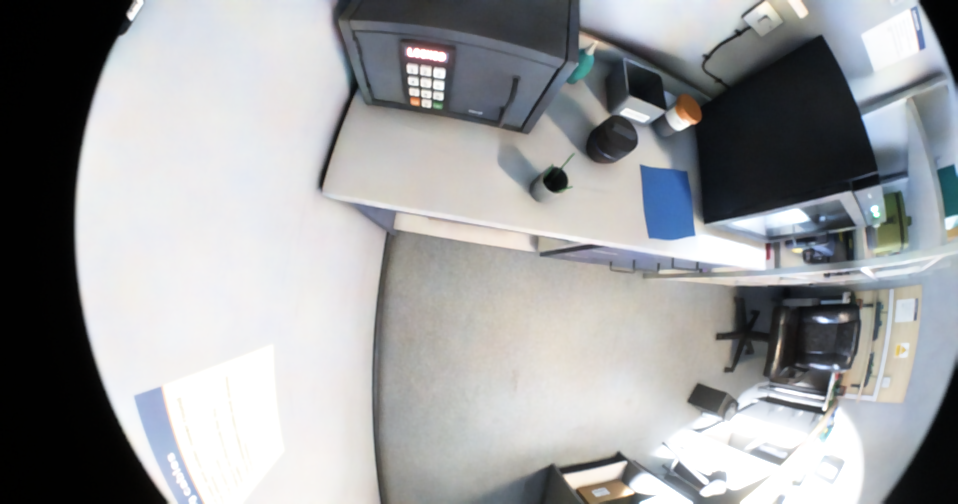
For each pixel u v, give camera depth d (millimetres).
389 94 434
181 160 105
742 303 1735
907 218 358
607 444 1334
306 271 420
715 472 1110
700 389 1528
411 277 1196
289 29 203
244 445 150
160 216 85
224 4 83
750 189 516
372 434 923
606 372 1400
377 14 264
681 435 1503
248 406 191
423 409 1103
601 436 1332
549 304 1365
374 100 451
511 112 478
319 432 408
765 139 474
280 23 181
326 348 519
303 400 366
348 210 621
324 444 418
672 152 674
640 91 669
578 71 550
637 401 1432
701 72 626
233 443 130
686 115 557
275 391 273
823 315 1164
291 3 180
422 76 376
